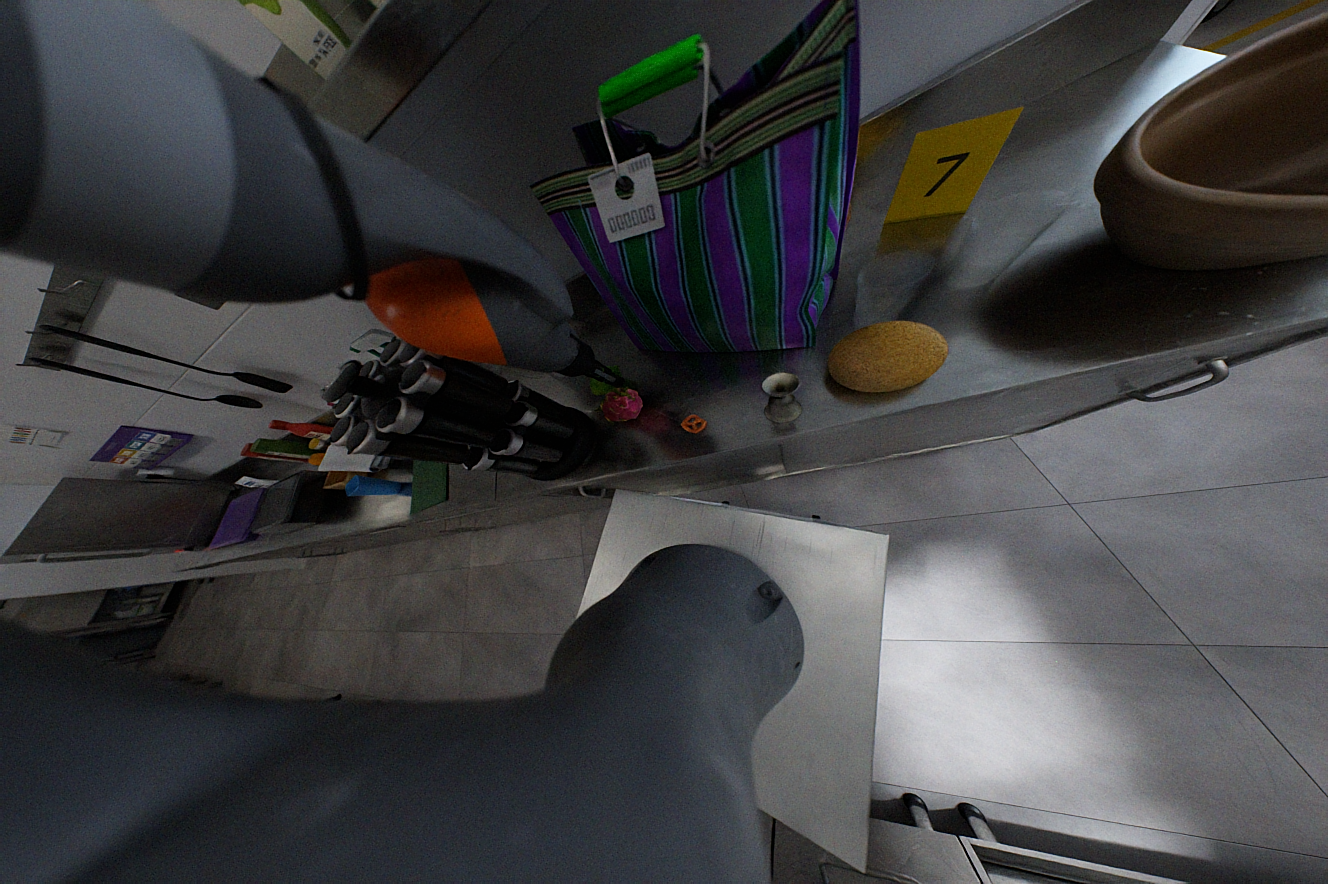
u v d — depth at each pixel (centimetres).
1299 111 26.9
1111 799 66.6
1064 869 57.8
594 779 8.2
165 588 383.3
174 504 137.1
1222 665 66.3
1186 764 64.3
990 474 93.6
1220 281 29.2
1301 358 75.8
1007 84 41.2
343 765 7.9
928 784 78.2
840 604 31.8
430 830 6.4
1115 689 71.1
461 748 8.5
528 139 42.1
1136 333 30.5
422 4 20.8
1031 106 43.2
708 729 12.1
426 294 22.6
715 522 40.5
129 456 117.5
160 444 110.9
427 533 146.7
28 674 6.5
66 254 10.9
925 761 79.7
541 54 34.9
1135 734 68.0
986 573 86.7
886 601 93.9
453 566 186.2
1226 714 64.2
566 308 28.2
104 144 9.2
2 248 10.4
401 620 190.0
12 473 122.0
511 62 35.2
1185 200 23.5
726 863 8.0
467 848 6.2
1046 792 70.4
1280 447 72.7
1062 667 75.4
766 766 30.0
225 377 82.1
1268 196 21.2
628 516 46.7
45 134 8.5
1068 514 83.7
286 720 10.1
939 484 98.1
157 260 11.8
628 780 8.4
